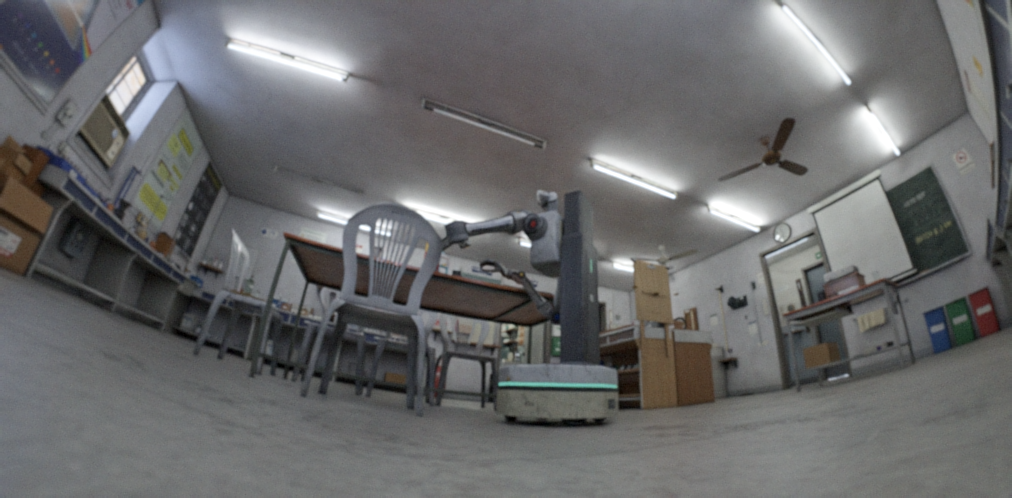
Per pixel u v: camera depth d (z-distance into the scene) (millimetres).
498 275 6391
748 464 392
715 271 5761
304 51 2463
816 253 5544
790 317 2888
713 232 5143
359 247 5352
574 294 1640
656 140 3425
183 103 2719
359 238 5417
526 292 2140
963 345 1902
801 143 3322
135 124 2076
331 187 4286
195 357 1143
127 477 91
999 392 253
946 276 2512
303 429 475
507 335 8216
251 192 4450
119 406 180
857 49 2249
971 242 2315
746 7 2134
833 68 2459
